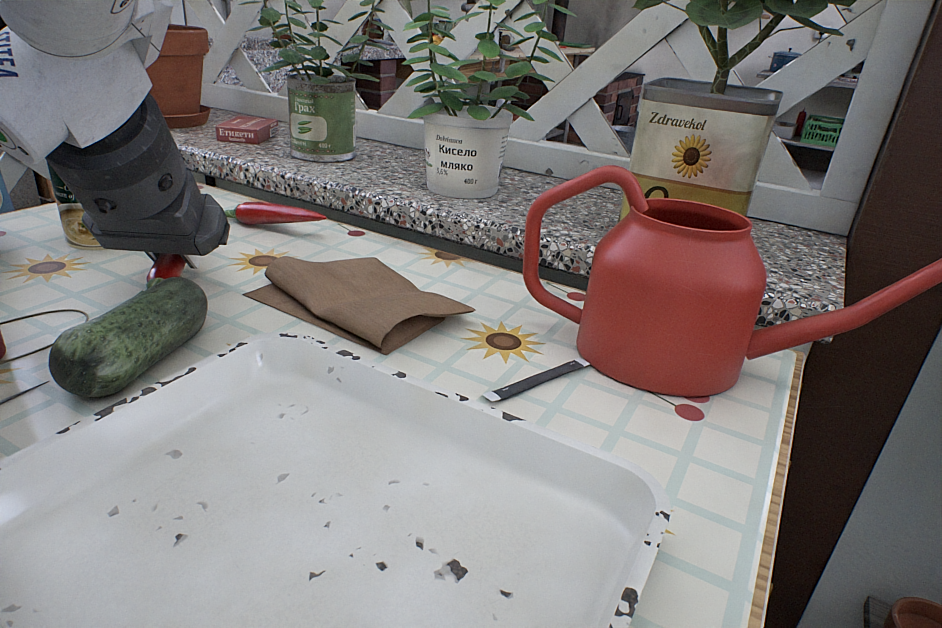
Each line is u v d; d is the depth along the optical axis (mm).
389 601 312
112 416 378
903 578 862
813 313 599
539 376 504
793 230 804
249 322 563
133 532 338
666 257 468
